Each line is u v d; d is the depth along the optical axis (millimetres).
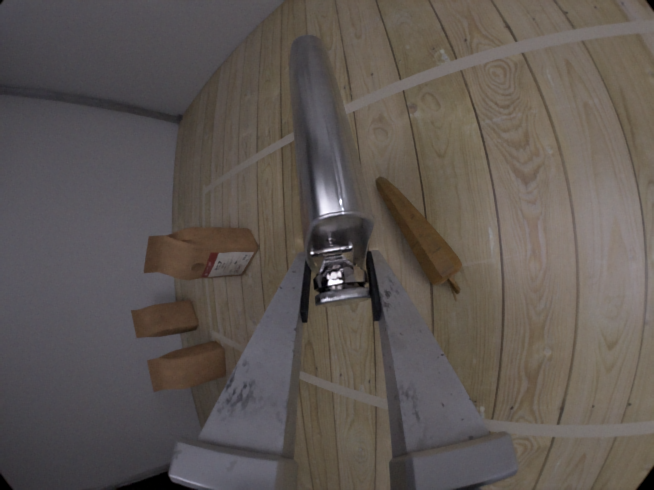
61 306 432
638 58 65
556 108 131
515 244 163
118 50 375
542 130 143
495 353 168
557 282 139
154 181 695
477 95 177
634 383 78
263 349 68
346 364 272
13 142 318
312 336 309
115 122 580
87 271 508
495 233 175
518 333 157
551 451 114
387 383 68
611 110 98
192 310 590
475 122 181
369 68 251
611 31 76
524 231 159
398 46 224
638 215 91
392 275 93
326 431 292
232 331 452
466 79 181
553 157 139
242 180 423
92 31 285
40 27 191
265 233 374
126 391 528
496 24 151
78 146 489
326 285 87
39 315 374
